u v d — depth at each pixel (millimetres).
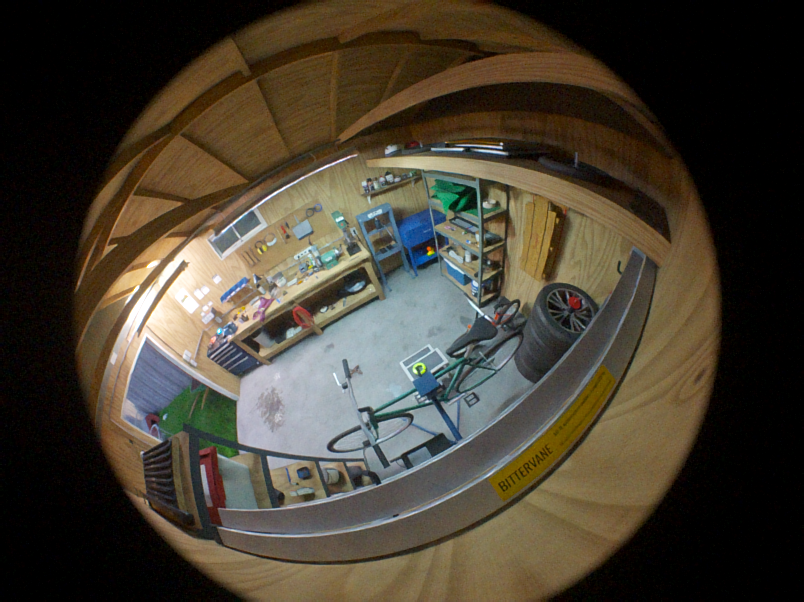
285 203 2092
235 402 2554
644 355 155
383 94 1205
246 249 2169
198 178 910
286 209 2150
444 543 144
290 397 2412
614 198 334
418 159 1254
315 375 2556
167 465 210
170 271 1602
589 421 188
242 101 495
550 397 261
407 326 2687
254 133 944
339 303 3043
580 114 405
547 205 1074
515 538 81
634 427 77
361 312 3097
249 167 1407
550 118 612
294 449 1898
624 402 138
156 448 263
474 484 201
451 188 1730
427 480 240
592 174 396
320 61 482
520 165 640
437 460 258
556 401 252
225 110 463
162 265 991
